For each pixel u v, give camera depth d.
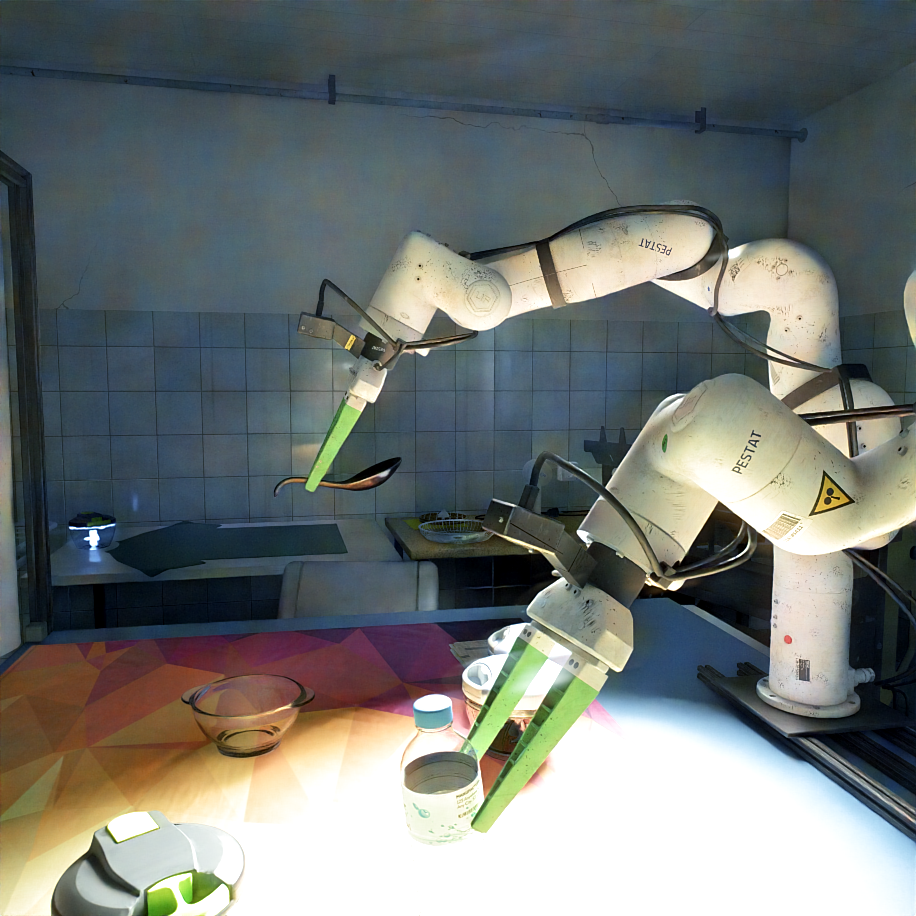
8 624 1.284
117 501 2.713
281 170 2.734
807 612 0.981
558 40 2.386
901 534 1.759
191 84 2.564
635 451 0.576
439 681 1.159
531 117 2.913
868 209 2.752
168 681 1.158
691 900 0.667
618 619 0.532
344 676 1.179
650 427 0.574
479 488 3.000
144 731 0.991
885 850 0.740
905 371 2.605
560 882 0.691
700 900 0.667
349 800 0.827
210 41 2.395
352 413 0.939
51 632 1.389
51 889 0.680
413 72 2.631
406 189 2.835
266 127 2.710
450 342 0.919
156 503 2.742
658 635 1.376
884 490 0.480
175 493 2.753
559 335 3.015
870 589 1.815
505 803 0.520
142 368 2.692
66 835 0.762
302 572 1.734
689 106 2.949
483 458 2.992
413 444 2.927
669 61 2.540
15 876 0.698
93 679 1.166
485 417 2.979
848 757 0.925
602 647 0.514
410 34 2.346
